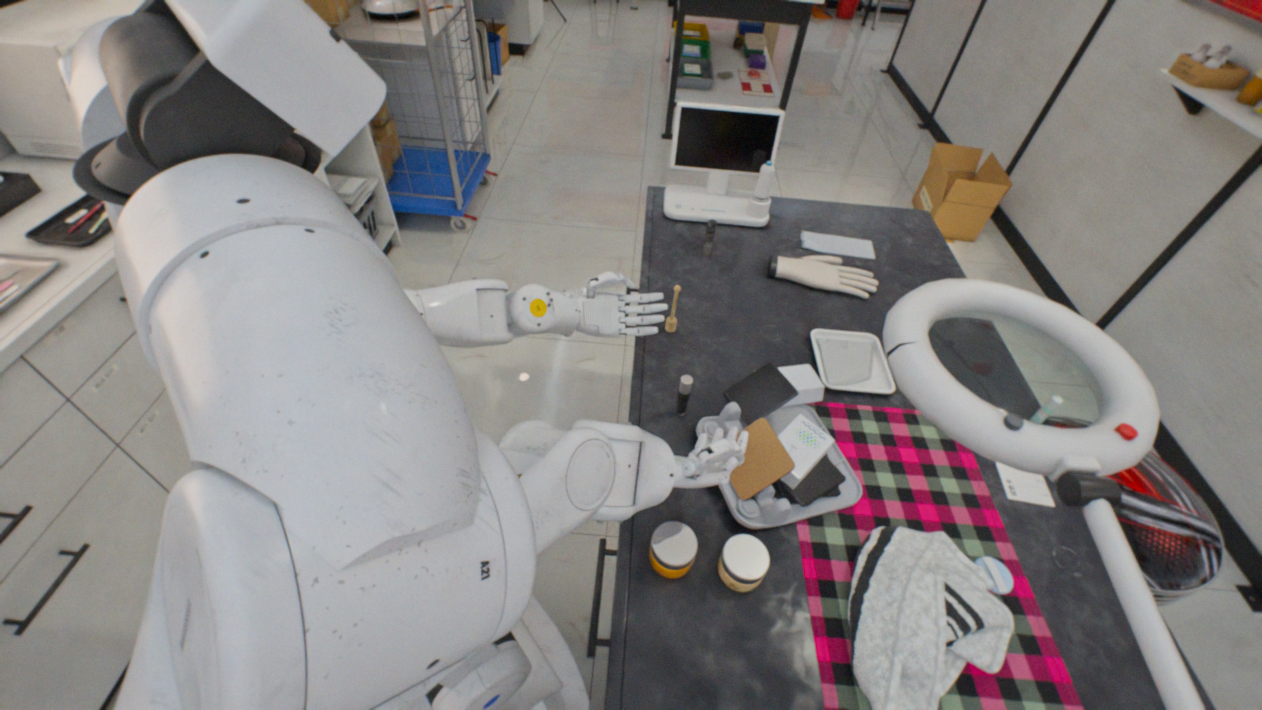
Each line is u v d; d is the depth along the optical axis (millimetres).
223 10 228
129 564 1247
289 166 264
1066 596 758
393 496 172
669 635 692
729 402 960
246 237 212
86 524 1137
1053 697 670
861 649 668
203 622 154
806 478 834
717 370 1010
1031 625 727
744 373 1009
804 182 3236
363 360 185
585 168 3189
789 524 807
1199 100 1789
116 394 1178
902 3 5331
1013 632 719
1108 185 2327
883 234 1361
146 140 232
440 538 188
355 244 240
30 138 1319
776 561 767
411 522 175
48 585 1071
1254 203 1765
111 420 1172
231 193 227
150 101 230
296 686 152
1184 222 1987
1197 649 1535
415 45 2038
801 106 4017
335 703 164
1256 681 1487
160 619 193
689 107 1262
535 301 842
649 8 5493
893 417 958
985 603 719
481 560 196
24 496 1014
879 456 899
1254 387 1719
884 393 982
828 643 696
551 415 1953
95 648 1182
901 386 392
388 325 202
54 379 1048
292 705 152
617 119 3671
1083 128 2489
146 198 231
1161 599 1008
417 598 178
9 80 1219
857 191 3201
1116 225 2271
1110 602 756
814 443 840
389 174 2648
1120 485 1085
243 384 174
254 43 231
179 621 178
